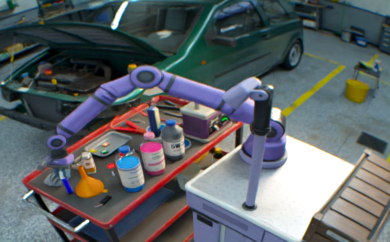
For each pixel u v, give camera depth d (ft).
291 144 4.581
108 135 5.446
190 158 4.827
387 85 11.589
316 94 10.783
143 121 5.696
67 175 4.430
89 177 4.633
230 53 8.122
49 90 8.490
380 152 8.657
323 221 3.185
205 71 7.988
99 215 4.511
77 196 4.758
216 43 7.292
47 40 8.020
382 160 3.642
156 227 5.642
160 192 6.023
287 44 10.272
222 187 4.182
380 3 11.559
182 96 3.682
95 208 4.590
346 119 9.722
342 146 8.869
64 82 8.150
